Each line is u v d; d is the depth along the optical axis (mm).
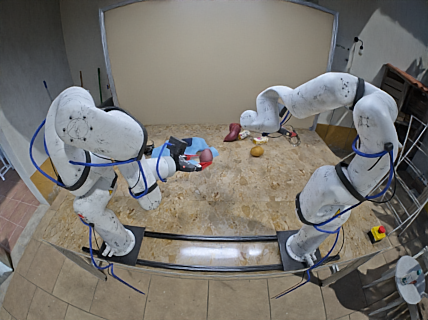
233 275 560
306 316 843
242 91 1294
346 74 297
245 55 1108
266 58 1107
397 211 1409
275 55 1083
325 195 328
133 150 344
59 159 293
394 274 619
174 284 1111
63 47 1486
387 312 622
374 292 815
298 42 991
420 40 886
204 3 869
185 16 934
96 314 839
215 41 1054
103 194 462
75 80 1851
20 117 1116
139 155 364
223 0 849
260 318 890
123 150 326
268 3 831
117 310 900
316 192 352
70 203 799
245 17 921
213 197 857
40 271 980
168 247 650
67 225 687
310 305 903
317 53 1018
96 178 412
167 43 1066
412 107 1518
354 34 1284
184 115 1453
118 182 938
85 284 1010
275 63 1124
